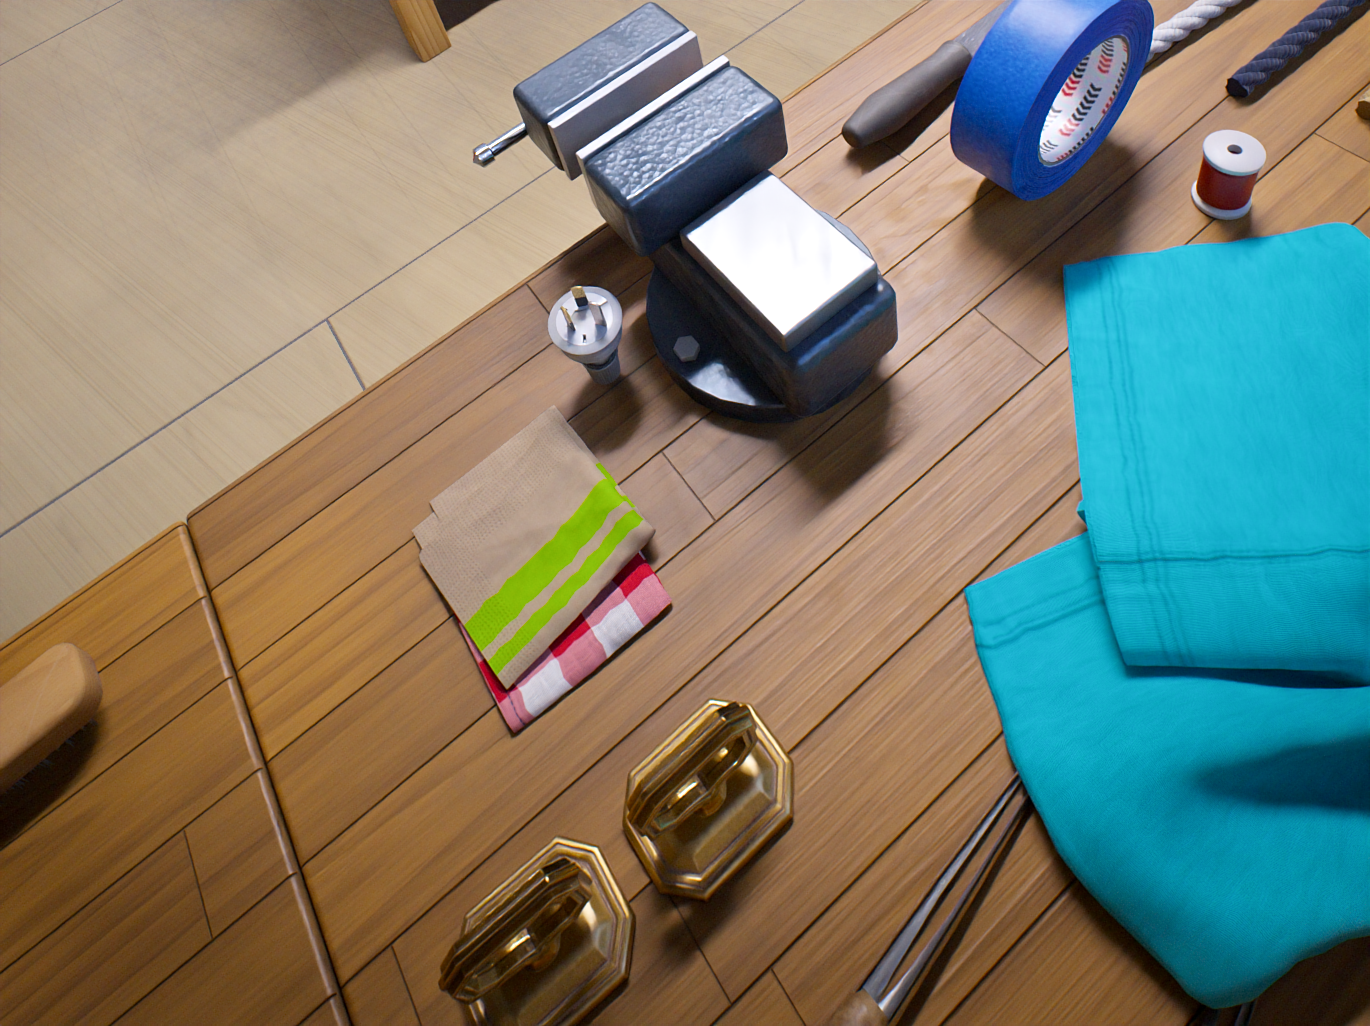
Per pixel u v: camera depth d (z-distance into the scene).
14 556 1.561
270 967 0.416
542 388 0.576
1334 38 0.628
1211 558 0.412
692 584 0.485
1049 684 0.422
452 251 1.797
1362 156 0.567
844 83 0.690
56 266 1.987
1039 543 0.465
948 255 0.580
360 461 0.569
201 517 0.566
